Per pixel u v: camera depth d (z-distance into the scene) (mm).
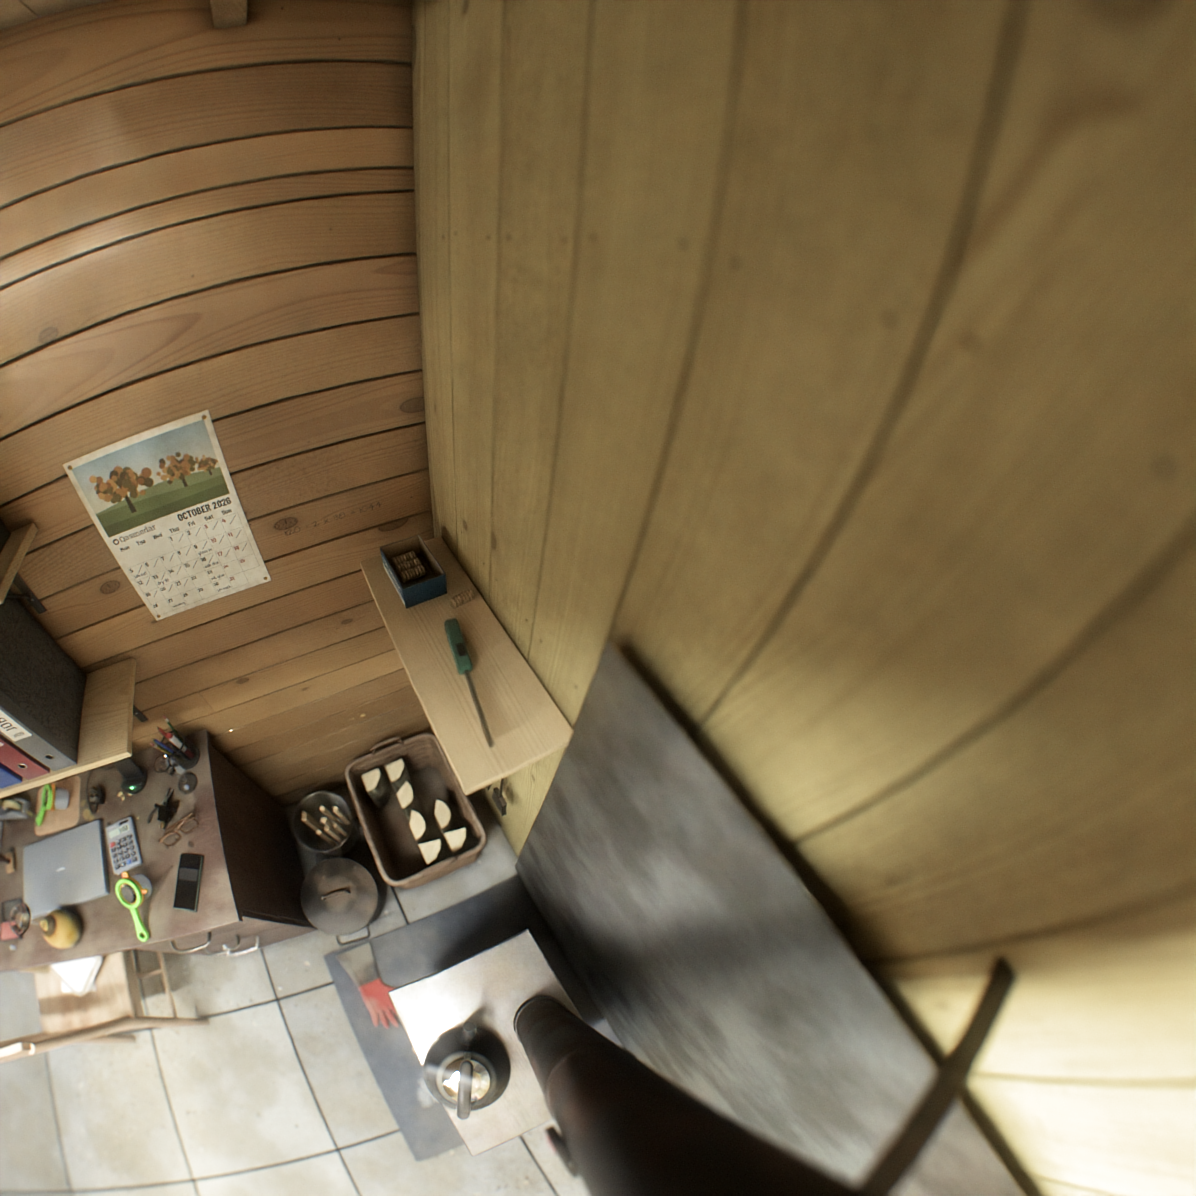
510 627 797
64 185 291
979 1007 97
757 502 269
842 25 72
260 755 1337
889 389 159
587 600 525
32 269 336
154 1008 936
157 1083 728
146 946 739
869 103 90
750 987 335
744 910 332
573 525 501
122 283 432
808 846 283
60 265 359
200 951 947
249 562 875
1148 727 60
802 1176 67
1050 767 106
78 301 408
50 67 171
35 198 277
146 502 673
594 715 527
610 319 330
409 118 454
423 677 742
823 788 264
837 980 220
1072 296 61
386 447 866
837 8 67
